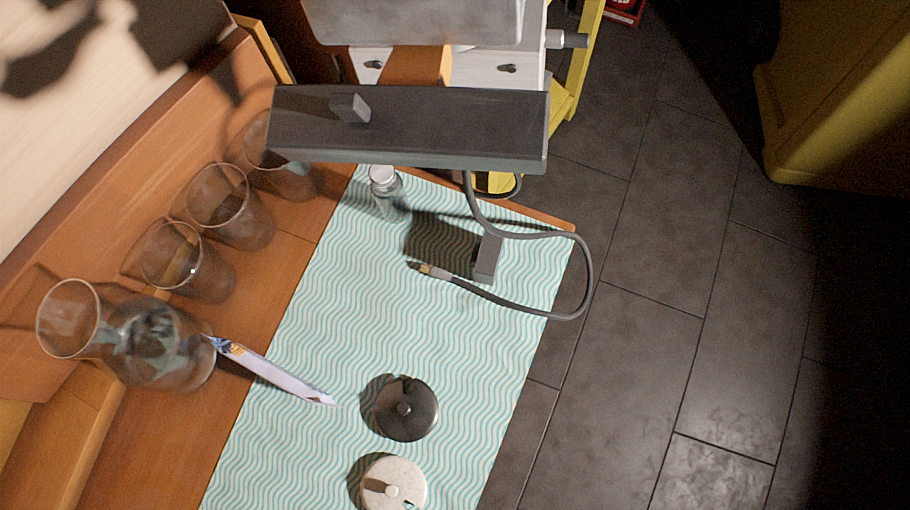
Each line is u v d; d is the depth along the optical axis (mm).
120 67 390
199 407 539
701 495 1171
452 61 260
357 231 601
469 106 213
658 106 1510
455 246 594
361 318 569
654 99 1518
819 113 1145
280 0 496
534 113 210
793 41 1317
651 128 1486
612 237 1382
